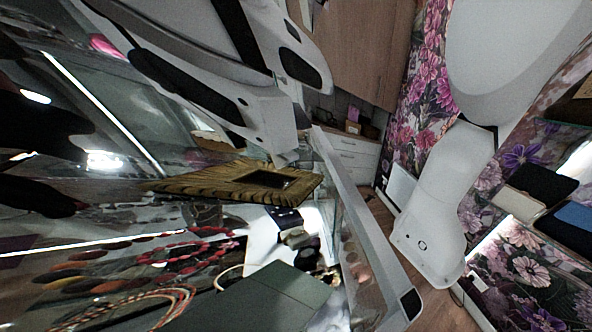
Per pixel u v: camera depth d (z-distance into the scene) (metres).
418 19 1.127
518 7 0.098
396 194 1.506
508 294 0.916
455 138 0.247
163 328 0.145
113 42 0.160
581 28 0.121
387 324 0.189
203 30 0.125
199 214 0.613
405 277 0.248
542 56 0.112
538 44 0.105
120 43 0.159
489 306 1.019
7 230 0.680
